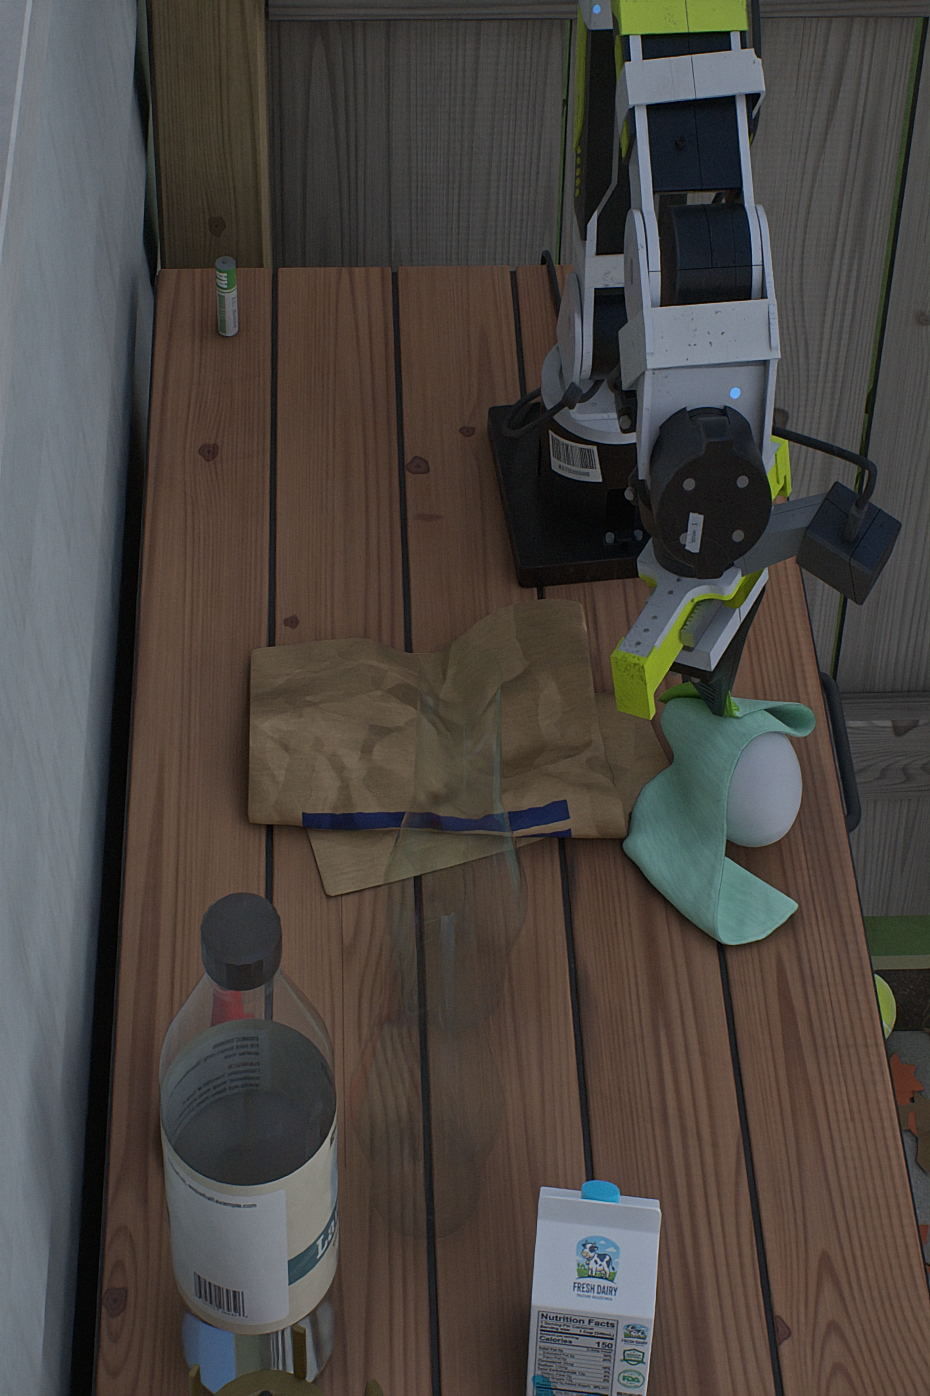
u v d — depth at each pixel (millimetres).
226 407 1805
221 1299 1257
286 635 1663
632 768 1587
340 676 1610
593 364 1629
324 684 1604
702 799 1530
